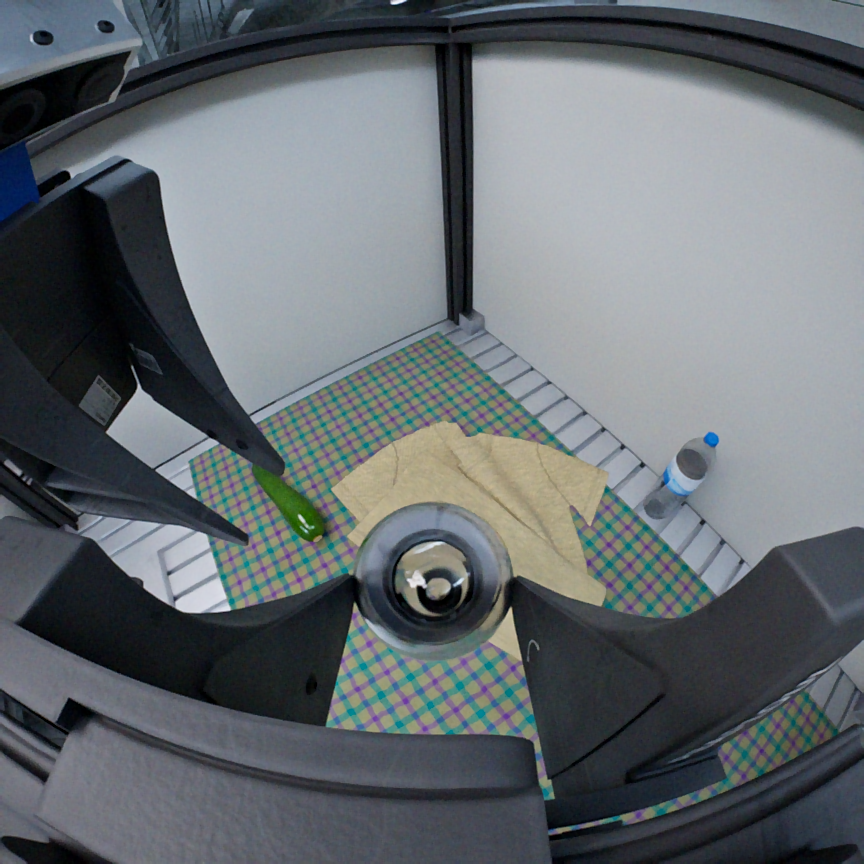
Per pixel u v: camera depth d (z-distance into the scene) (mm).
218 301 498
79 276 77
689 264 345
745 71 177
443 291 755
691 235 325
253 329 565
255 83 325
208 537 508
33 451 61
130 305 91
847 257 192
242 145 373
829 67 109
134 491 88
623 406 546
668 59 225
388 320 724
